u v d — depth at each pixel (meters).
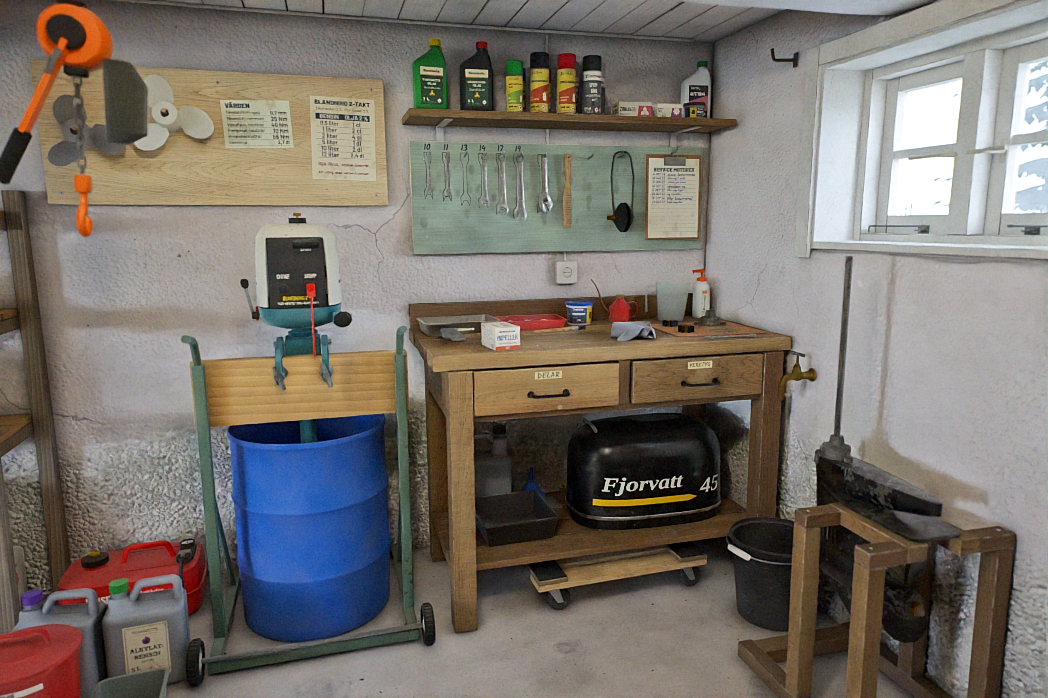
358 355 2.120
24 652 1.685
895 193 2.226
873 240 2.212
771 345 2.357
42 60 2.196
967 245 1.794
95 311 2.343
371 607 2.256
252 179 2.381
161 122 2.173
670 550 2.458
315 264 1.989
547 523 2.360
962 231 1.908
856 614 1.588
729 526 2.471
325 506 2.096
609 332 2.487
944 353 1.808
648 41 2.696
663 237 2.765
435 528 2.616
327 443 2.067
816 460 1.918
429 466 2.595
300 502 2.073
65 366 2.347
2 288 2.263
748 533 2.381
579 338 2.365
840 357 1.862
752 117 2.544
